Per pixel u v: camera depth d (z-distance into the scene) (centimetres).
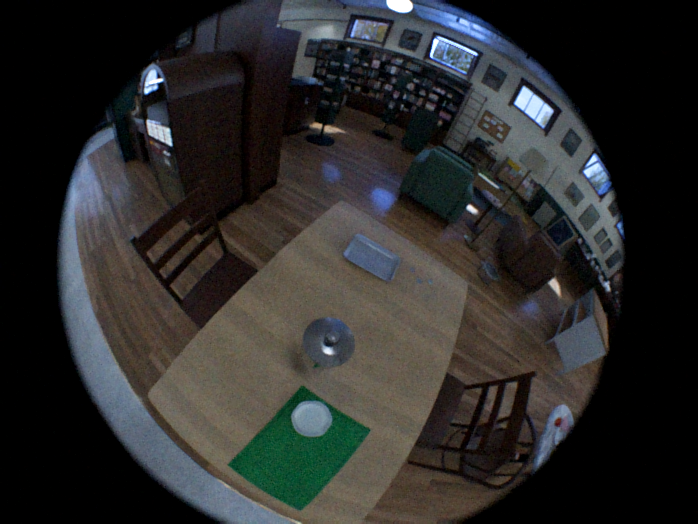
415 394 54.2
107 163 176.4
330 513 26.9
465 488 73.4
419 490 75.7
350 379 53.8
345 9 262.0
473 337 159.1
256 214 179.8
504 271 230.0
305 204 201.3
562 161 277.1
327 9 273.1
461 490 72.6
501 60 209.9
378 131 395.5
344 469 37.2
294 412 40.6
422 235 218.2
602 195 219.6
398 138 411.7
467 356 147.0
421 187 215.2
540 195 382.9
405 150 369.6
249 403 43.2
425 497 71.3
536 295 227.3
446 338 67.9
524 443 79.4
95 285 91.6
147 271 120.0
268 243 165.1
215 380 43.8
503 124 335.8
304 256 73.8
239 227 167.3
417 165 199.9
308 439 41.0
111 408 52.6
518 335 173.3
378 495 32.4
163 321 106.1
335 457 39.1
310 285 68.0
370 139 356.5
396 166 306.0
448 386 84.9
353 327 63.3
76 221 106.2
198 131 92.1
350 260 75.3
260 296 61.6
